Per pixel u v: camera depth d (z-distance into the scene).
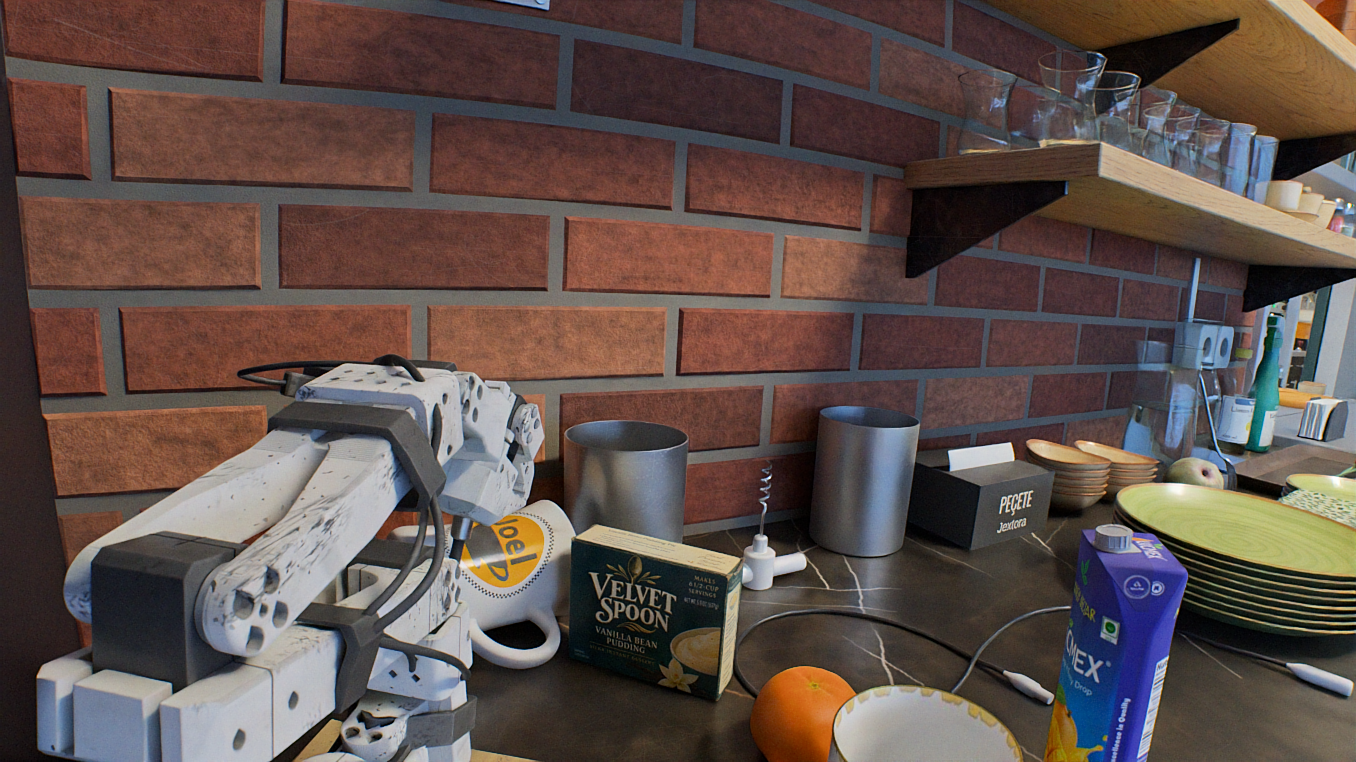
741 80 0.600
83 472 0.413
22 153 0.365
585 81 0.536
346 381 0.230
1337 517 0.600
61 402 0.401
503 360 0.549
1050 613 0.523
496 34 0.492
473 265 0.523
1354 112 0.924
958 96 0.733
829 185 0.669
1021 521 0.692
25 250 0.376
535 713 0.379
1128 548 0.257
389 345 0.502
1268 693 0.403
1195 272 1.073
